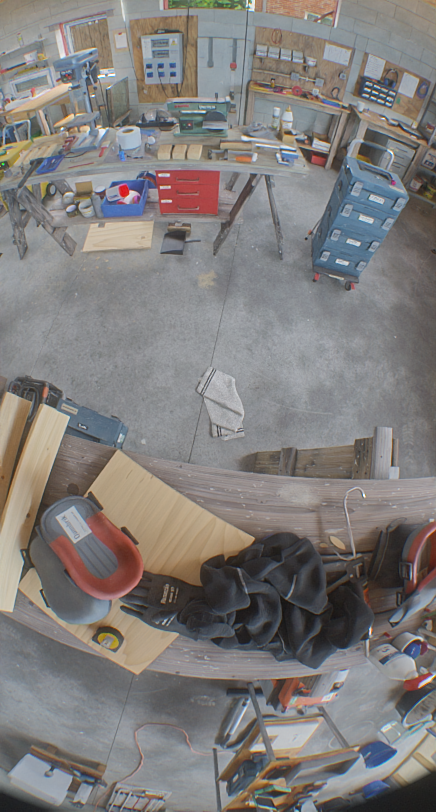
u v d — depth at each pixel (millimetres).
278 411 1665
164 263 2174
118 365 1804
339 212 1520
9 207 1697
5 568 501
